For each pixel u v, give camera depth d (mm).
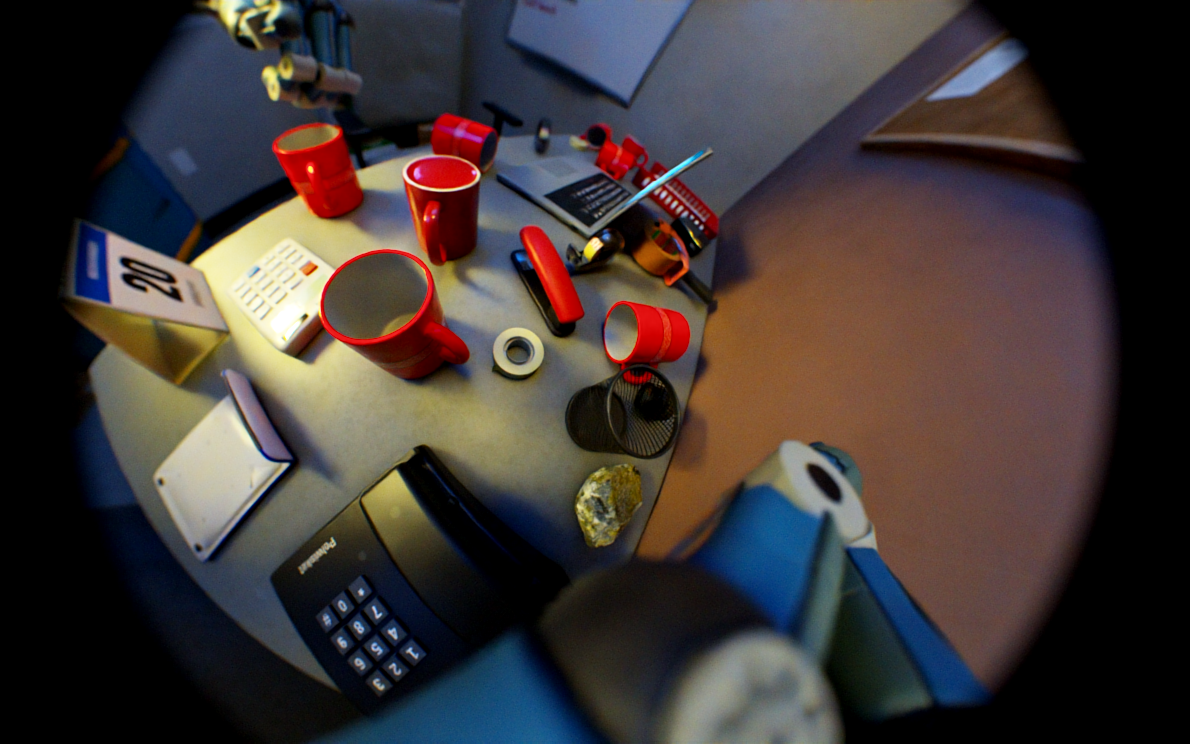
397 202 215
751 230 543
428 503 104
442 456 164
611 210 411
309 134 99
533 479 194
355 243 175
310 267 130
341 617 56
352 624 56
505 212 296
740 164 774
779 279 313
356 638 53
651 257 370
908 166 121
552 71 736
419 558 82
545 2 429
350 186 159
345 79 82
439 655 66
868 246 168
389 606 75
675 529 198
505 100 938
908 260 114
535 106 930
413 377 169
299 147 100
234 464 62
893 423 89
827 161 336
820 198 306
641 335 224
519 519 173
